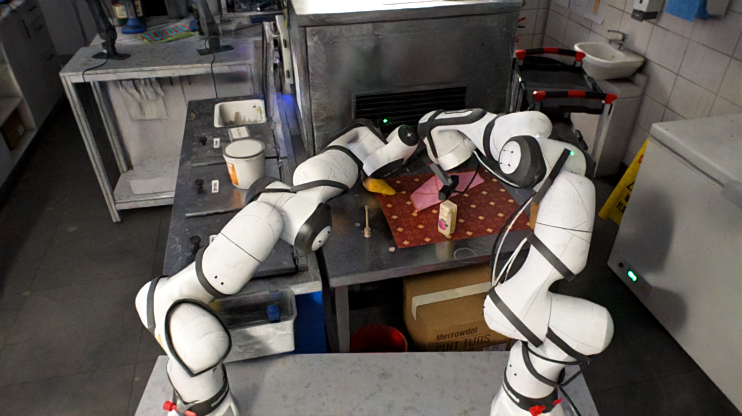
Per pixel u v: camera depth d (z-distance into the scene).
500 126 1.203
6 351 2.342
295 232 1.142
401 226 1.626
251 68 2.747
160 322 1.019
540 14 4.185
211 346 0.983
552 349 1.055
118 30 3.263
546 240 1.028
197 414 1.139
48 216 3.189
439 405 1.288
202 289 1.076
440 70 1.794
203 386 1.113
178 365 1.017
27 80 3.798
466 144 1.450
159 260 2.853
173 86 3.170
